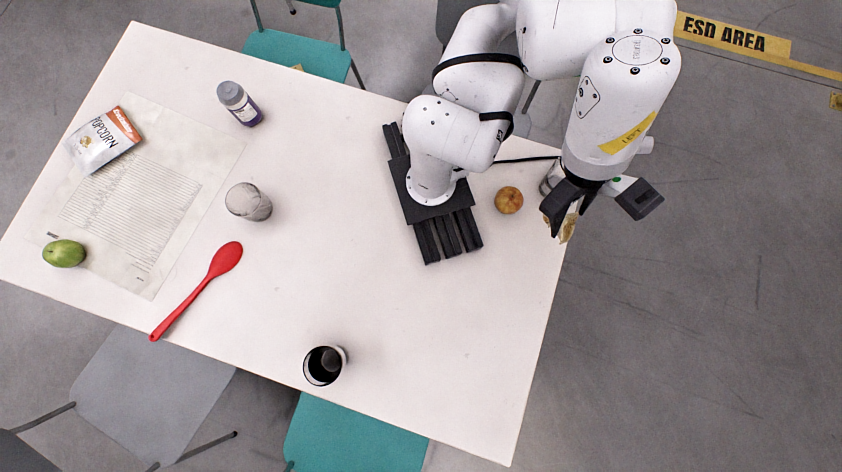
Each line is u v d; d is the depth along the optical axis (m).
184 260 0.868
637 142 0.335
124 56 0.991
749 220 1.645
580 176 0.387
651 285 1.584
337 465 1.032
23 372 1.517
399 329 0.832
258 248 0.874
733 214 1.652
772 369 1.507
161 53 0.992
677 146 1.725
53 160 0.925
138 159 0.924
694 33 1.859
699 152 1.718
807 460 1.434
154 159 0.924
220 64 0.984
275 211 0.894
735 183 1.684
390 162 0.871
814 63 1.819
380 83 1.804
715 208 1.658
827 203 1.661
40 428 1.470
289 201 0.899
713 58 1.827
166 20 1.889
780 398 1.483
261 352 0.822
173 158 0.924
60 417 1.478
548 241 0.875
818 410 1.473
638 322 1.550
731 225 1.641
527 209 0.892
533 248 0.871
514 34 1.009
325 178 0.912
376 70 1.820
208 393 1.075
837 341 1.530
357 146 0.930
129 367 1.092
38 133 1.753
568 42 0.324
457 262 0.865
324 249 0.873
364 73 1.817
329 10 1.899
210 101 0.960
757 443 1.447
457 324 0.834
